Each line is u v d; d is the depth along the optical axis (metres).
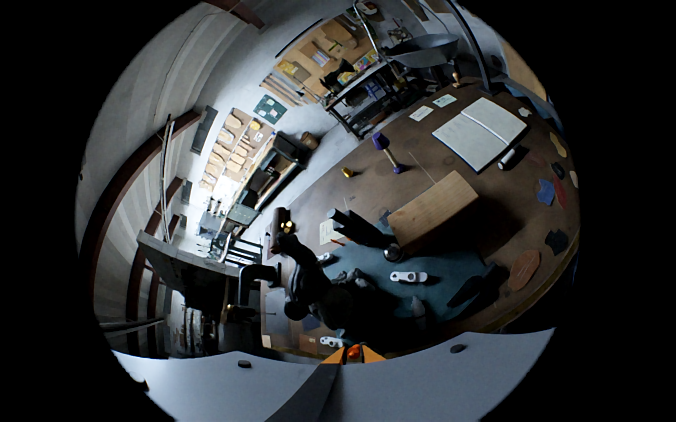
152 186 1.780
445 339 0.202
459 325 0.196
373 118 2.143
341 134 2.648
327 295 0.294
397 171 0.464
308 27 1.151
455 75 0.294
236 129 2.675
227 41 0.929
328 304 0.287
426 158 0.408
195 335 3.689
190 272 1.356
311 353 0.420
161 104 0.822
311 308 0.267
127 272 1.031
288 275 0.688
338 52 1.689
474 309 0.188
